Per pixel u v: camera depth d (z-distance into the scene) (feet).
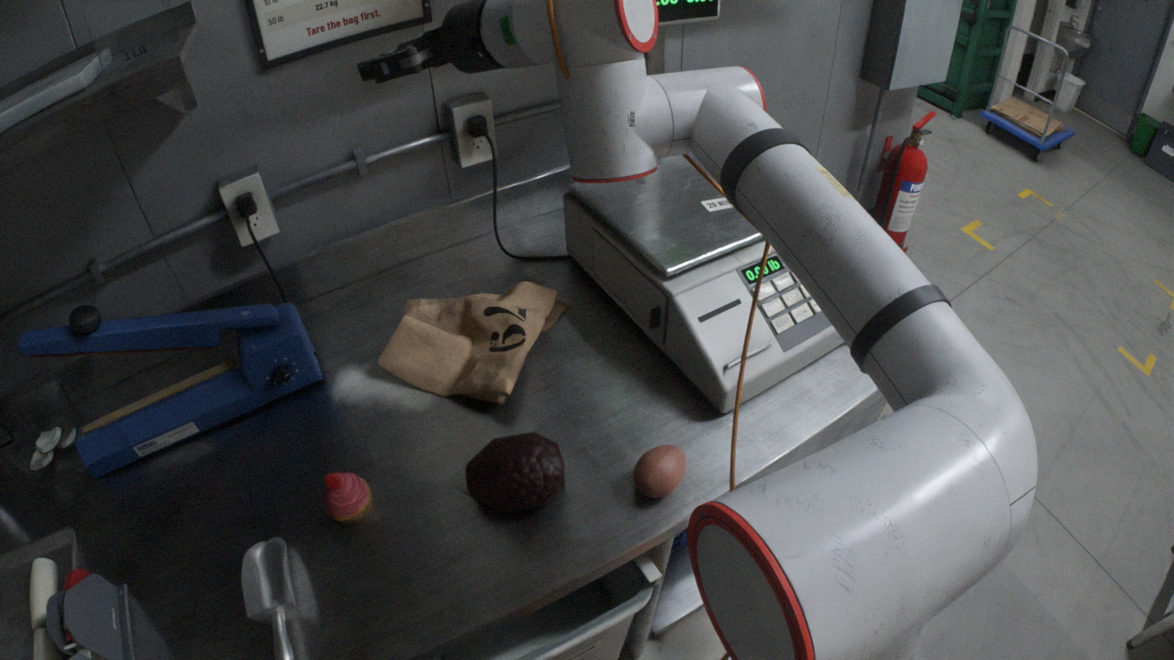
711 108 1.554
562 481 2.206
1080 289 7.568
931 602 0.720
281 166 2.834
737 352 2.523
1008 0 11.077
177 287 2.867
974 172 10.435
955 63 12.041
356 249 3.276
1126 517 4.568
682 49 3.696
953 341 1.026
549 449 2.241
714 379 2.483
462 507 2.299
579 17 1.392
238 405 2.590
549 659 2.715
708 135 1.551
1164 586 3.831
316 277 3.237
